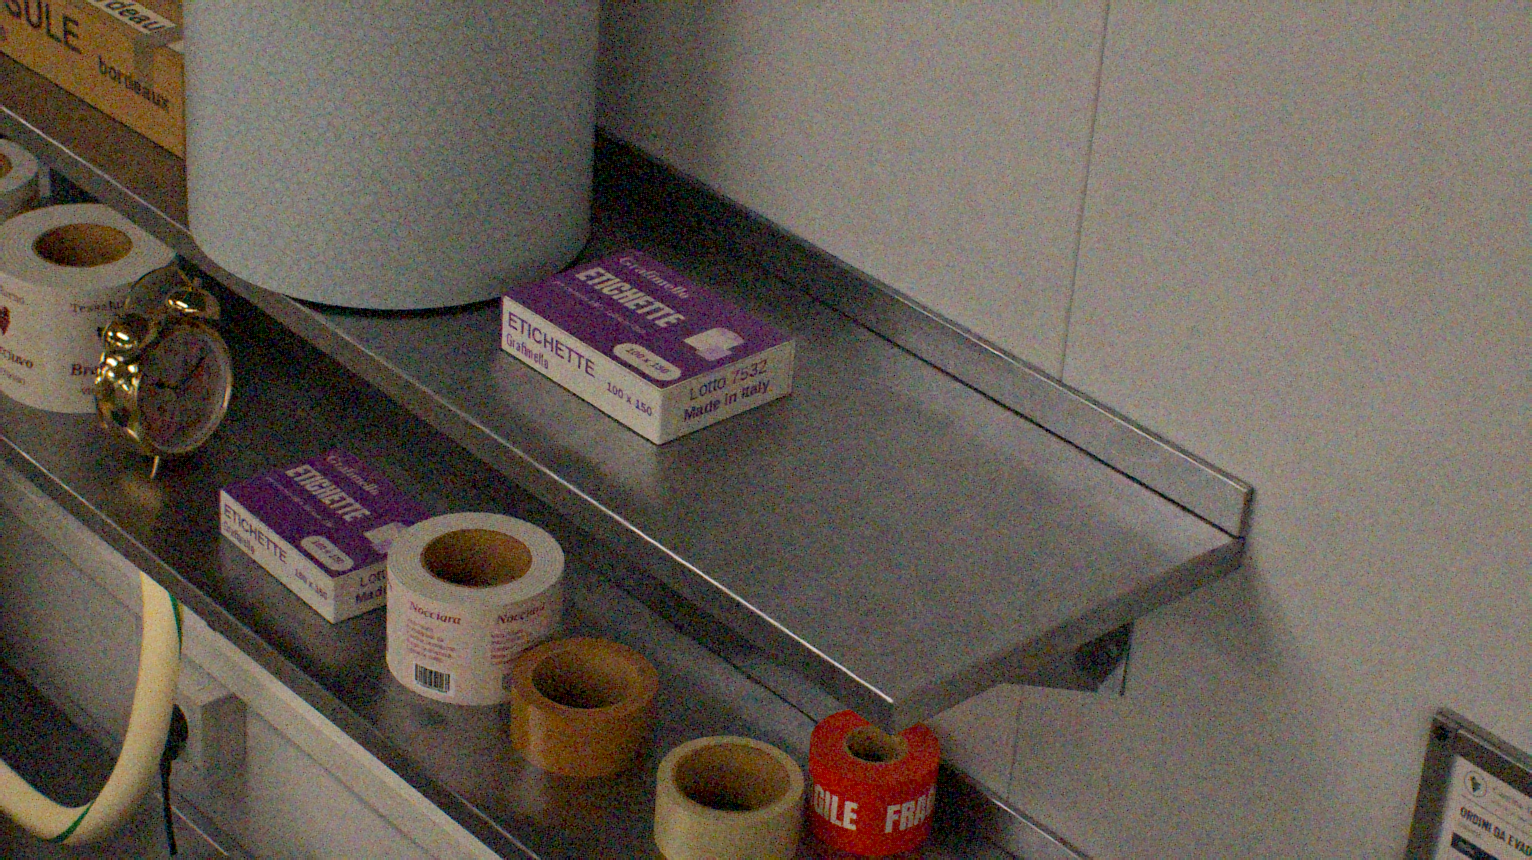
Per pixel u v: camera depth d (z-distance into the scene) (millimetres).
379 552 2446
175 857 2918
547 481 2003
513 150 2137
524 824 2232
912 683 1824
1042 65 2004
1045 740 2188
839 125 2163
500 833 2227
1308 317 1899
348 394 2721
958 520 1981
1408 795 1950
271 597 2456
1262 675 2014
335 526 2474
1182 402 1997
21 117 2388
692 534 1946
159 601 2864
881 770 2212
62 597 3268
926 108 2094
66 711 3252
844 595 1898
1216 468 1987
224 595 2454
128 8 2386
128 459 2616
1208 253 1944
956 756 2265
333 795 2962
